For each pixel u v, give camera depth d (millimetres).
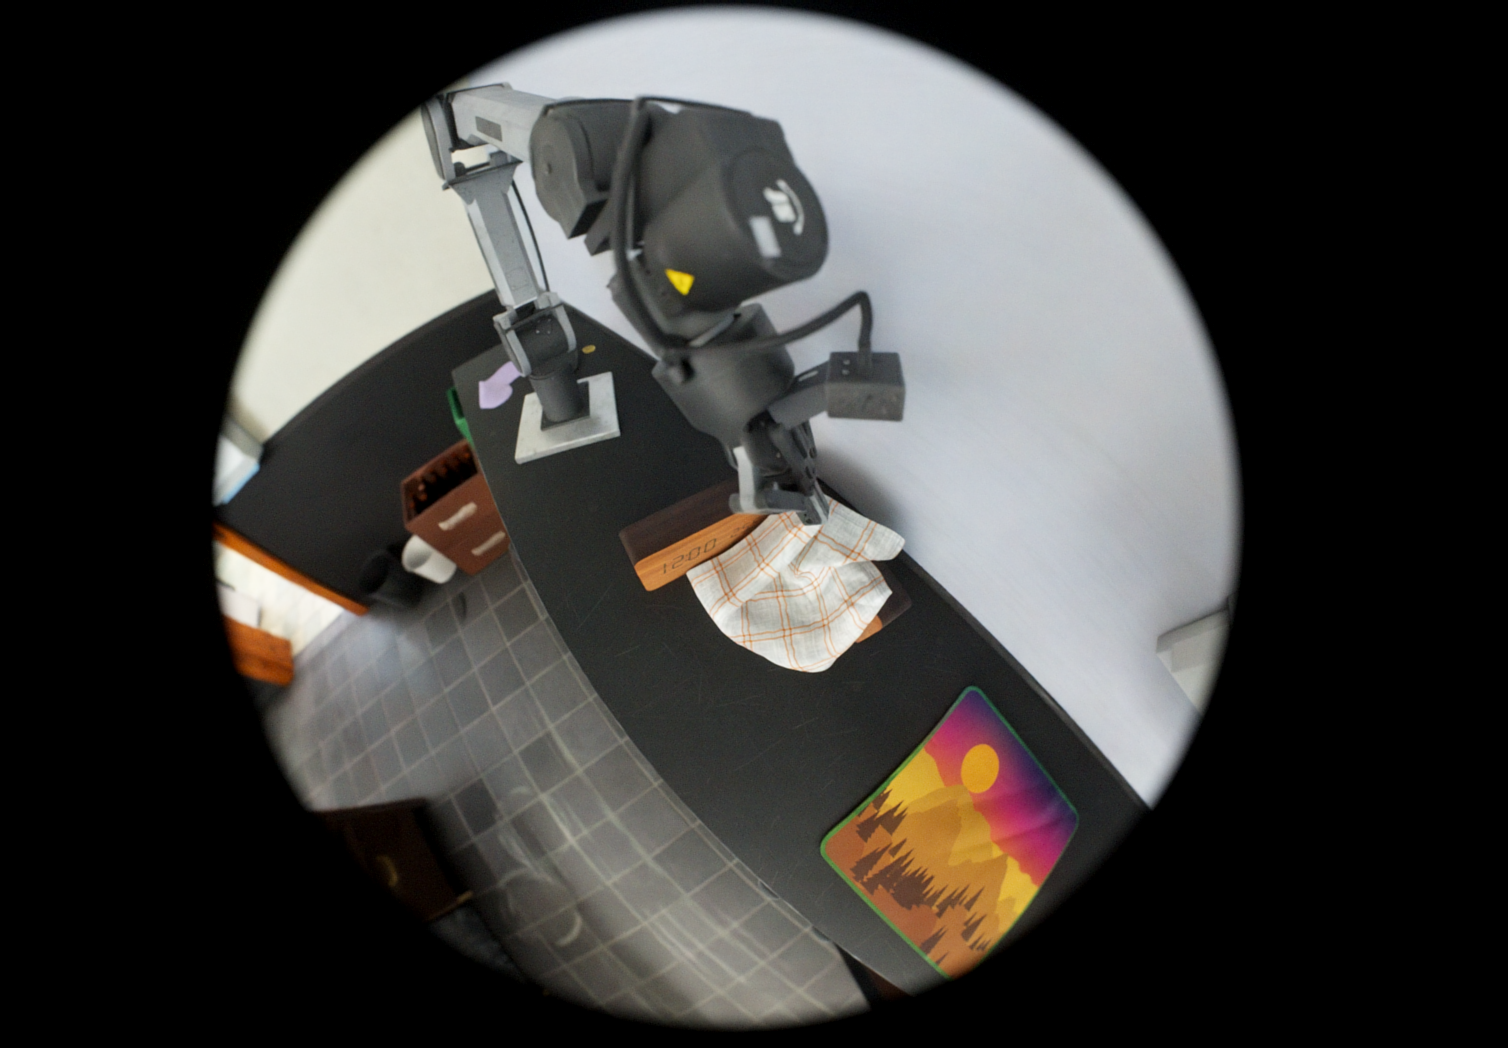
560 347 377
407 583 1200
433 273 720
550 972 487
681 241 95
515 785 912
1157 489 114
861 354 148
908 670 297
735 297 119
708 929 664
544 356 368
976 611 310
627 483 418
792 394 181
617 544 371
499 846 762
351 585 1092
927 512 305
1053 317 127
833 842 209
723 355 131
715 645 315
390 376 823
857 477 360
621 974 526
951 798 220
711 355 134
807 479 241
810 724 273
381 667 1075
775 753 259
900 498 325
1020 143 76
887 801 226
